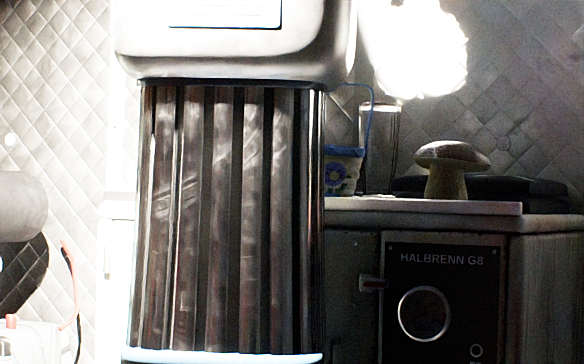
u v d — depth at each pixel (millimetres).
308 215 1849
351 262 2157
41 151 3085
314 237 1878
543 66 2562
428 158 2172
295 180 1865
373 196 2256
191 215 1832
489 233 2062
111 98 2999
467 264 2070
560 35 2548
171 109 1844
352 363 2152
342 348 2160
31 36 3108
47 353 2836
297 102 1855
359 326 2148
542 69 2562
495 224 2052
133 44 1819
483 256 2059
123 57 1841
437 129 2656
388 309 2127
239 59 1804
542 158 2558
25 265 3098
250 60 1803
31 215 2781
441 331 2073
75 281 2921
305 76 1825
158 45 1808
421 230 2120
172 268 1853
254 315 1815
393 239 2127
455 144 2180
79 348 3024
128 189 2975
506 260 2047
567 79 2540
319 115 1885
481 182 2286
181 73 1828
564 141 2540
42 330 2851
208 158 1857
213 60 1808
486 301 2055
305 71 1816
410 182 2352
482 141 2613
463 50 2635
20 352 2761
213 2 1793
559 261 2253
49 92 3079
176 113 1850
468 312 2067
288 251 1826
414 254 2110
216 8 1793
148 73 1840
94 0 3030
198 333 1840
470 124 2625
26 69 3111
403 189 2364
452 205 2090
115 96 2995
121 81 2988
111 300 2360
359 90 2731
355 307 2152
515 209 2044
